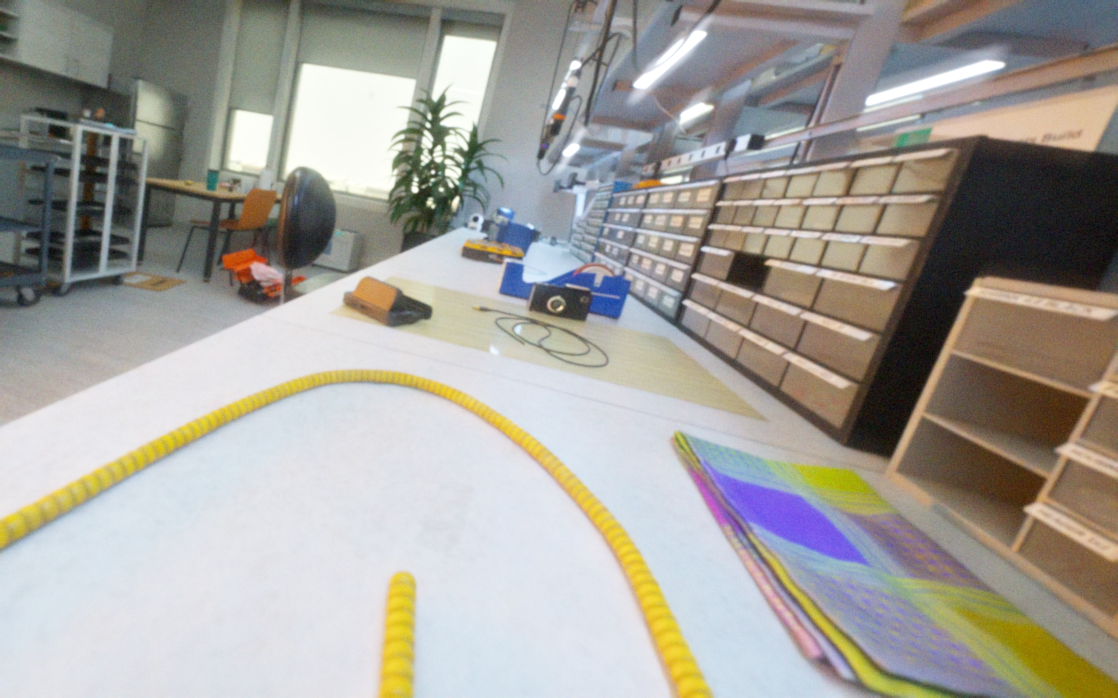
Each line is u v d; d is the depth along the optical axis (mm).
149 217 4715
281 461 299
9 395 1489
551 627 215
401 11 4297
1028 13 780
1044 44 844
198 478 269
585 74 4018
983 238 452
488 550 256
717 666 211
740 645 225
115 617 183
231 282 3215
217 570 212
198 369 403
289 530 243
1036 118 539
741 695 199
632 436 432
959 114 710
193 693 162
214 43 4695
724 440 462
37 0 3494
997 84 592
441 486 304
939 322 469
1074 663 234
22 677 158
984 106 674
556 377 553
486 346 619
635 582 242
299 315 605
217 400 358
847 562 290
